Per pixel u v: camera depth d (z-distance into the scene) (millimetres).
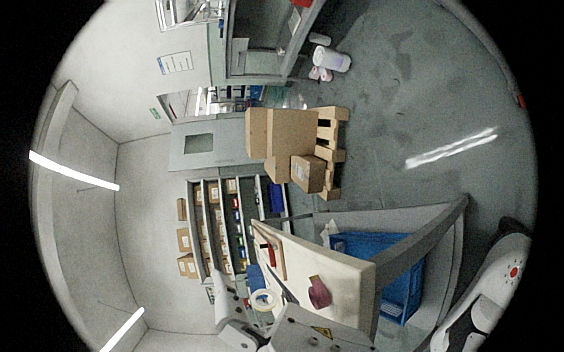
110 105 1241
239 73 1198
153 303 1976
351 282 141
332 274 178
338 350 50
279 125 1296
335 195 1405
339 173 1399
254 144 1521
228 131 2775
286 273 401
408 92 609
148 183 2465
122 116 1627
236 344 51
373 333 149
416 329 470
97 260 1183
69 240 617
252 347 50
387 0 364
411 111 630
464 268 328
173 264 2352
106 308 843
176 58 1171
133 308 1609
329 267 186
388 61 653
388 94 750
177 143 2478
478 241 286
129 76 1031
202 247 2447
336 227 1162
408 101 629
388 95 752
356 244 911
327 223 1289
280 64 1330
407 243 209
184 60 1252
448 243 356
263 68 1745
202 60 1361
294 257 322
